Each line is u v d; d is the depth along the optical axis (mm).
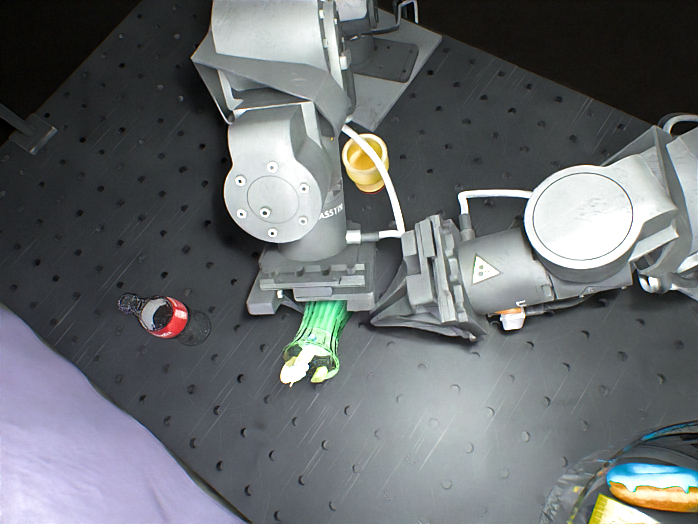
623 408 626
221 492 656
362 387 676
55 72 1951
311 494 641
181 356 726
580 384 642
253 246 769
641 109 1565
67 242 817
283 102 307
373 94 819
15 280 806
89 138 882
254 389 695
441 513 614
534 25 1724
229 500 652
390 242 741
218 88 339
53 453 490
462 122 796
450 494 620
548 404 650
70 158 873
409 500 624
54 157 878
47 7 2072
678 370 632
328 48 314
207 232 788
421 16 1803
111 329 755
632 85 1597
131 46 941
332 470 647
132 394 717
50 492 439
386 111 808
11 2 2101
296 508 638
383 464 641
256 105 309
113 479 526
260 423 679
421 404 659
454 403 654
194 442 694
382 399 668
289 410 680
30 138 884
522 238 341
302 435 666
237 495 653
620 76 1614
